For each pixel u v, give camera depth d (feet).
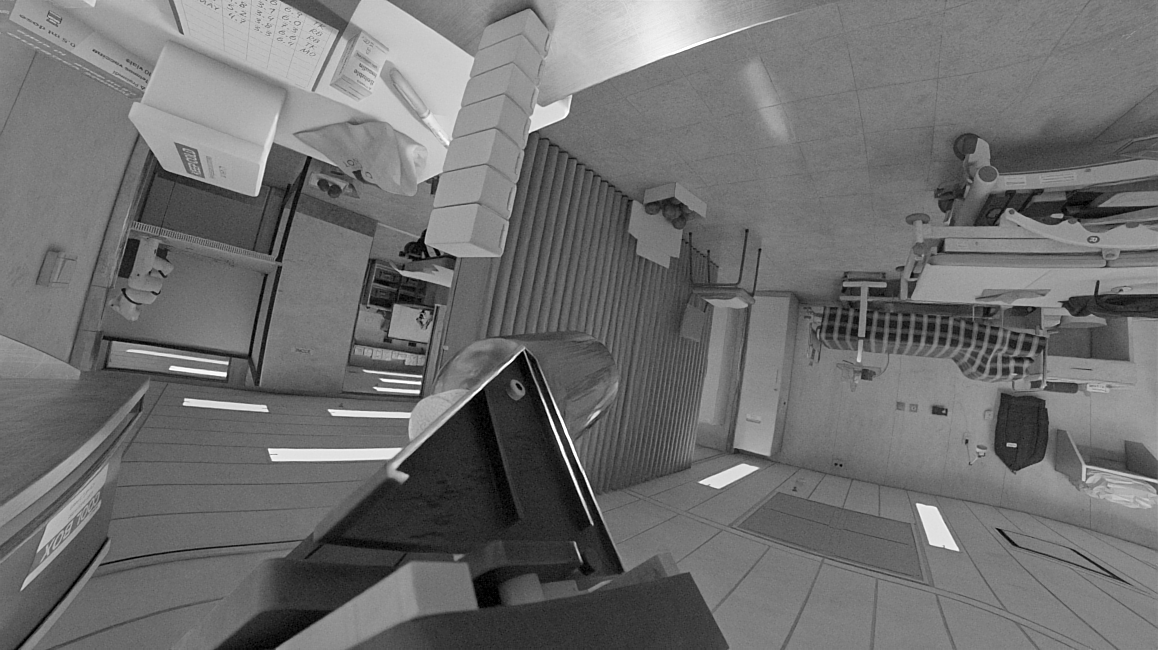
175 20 0.936
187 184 8.839
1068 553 5.961
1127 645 3.720
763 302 14.237
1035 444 8.482
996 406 9.596
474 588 0.178
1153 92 2.772
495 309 5.945
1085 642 3.613
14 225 1.630
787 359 13.891
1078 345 8.114
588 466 7.872
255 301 9.933
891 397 12.009
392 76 1.202
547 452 0.345
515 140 0.829
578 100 5.306
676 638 0.180
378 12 0.948
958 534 6.826
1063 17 2.349
